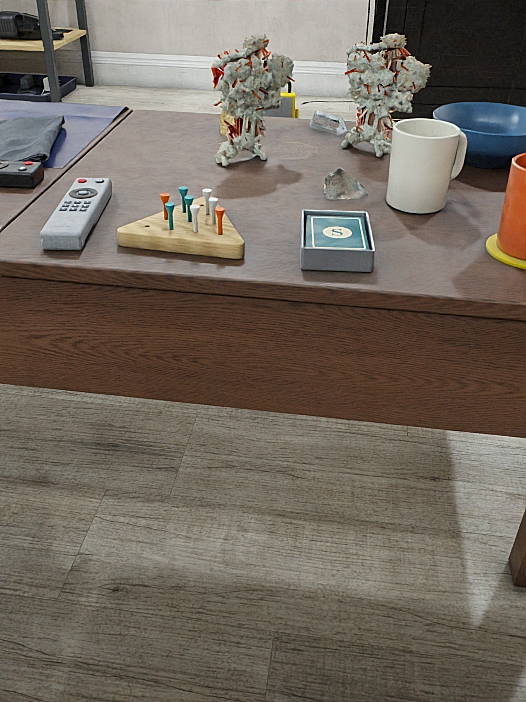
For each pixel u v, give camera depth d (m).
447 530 0.994
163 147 1.042
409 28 2.136
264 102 0.958
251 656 0.827
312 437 1.158
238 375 0.788
